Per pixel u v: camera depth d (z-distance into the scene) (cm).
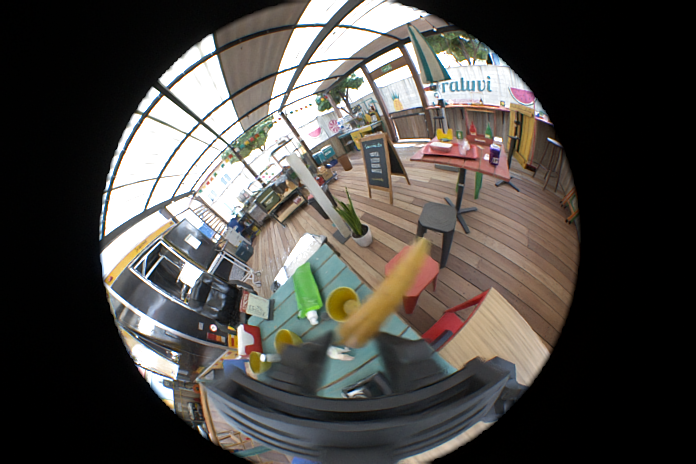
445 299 69.5
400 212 144.4
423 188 147.9
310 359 5.5
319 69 135.6
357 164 320.6
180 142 63.8
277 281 123.3
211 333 89.2
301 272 50.4
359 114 282.2
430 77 51.4
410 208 140.0
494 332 12.3
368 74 161.3
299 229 241.6
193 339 58.7
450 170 138.5
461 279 69.7
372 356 24.0
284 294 53.2
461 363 13.5
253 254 300.2
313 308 39.2
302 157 361.8
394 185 182.7
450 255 85.6
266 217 411.0
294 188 258.7
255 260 269.7
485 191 89.1
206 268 156.2
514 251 45.0
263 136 604.9
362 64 138.0
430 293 79.0
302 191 402.6
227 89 58.9
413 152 226.3
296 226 256.7
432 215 70.9
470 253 74.8
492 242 64.3
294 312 44.4
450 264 81.7
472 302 29.3
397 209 149.7
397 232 130.1
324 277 48.8
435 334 50.8
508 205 62.1
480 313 18.5
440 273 83.0
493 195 79.8
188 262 125.6
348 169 316.4
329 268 50.4
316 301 41.2
